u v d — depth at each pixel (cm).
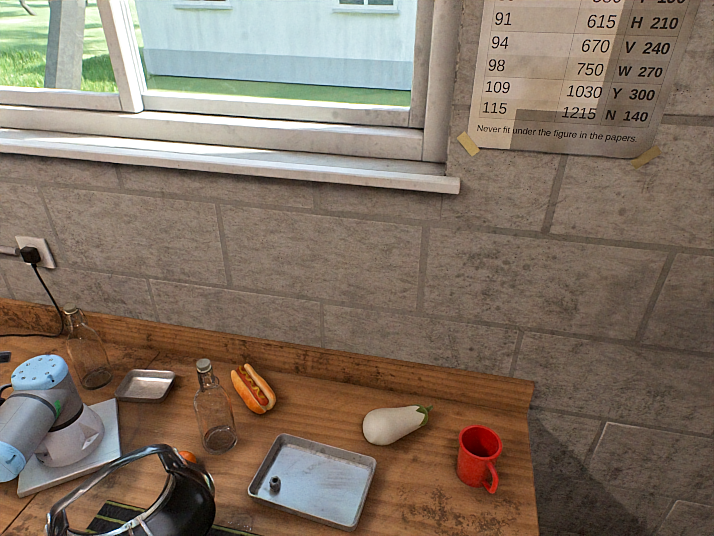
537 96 76.3
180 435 103.1
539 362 103.9
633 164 78.4
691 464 109.6
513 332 101.4
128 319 123.4
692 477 111.5
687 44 69.0
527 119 78.4
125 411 108.6
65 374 90.1
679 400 101.2
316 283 106.0
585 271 90.7
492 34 73.2
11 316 131.8
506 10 71.2
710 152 75.6
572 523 129.4
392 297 103.5
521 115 78.3
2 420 79.5
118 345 128.1
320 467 96.4
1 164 107.7
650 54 70.1
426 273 98.6
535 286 94.6
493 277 95.6
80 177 104.8
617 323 95.0
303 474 95.0
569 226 86.8
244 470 95.9
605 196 82.7
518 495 92.0
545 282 93.7
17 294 130.1
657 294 90.0
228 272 110.0
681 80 71.4
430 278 99.0
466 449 89.8
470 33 74.2
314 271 104.5
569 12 69.6
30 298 129.8
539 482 123.8
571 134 78.1
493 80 76.5
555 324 98.2
